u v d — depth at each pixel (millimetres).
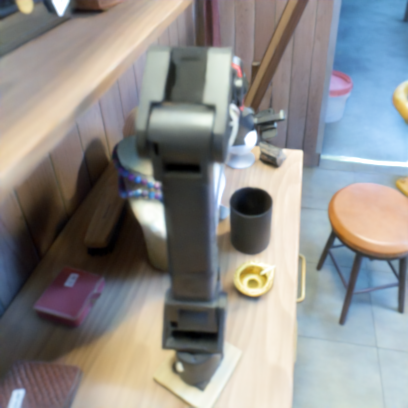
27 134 327
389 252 1306
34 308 616
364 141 2575
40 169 704
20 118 348
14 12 458
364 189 1530
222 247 750
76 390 537
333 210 1443
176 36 1410
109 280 686
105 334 607
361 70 3504
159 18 588
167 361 563
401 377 1371
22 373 538
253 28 1985
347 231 1361
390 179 2259
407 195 2129
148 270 705
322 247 1843
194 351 512
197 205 414
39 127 336
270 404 529
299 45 1994
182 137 373
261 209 767
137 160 595
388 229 1357
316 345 1460
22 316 629
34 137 324
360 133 2654
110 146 967
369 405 1297
